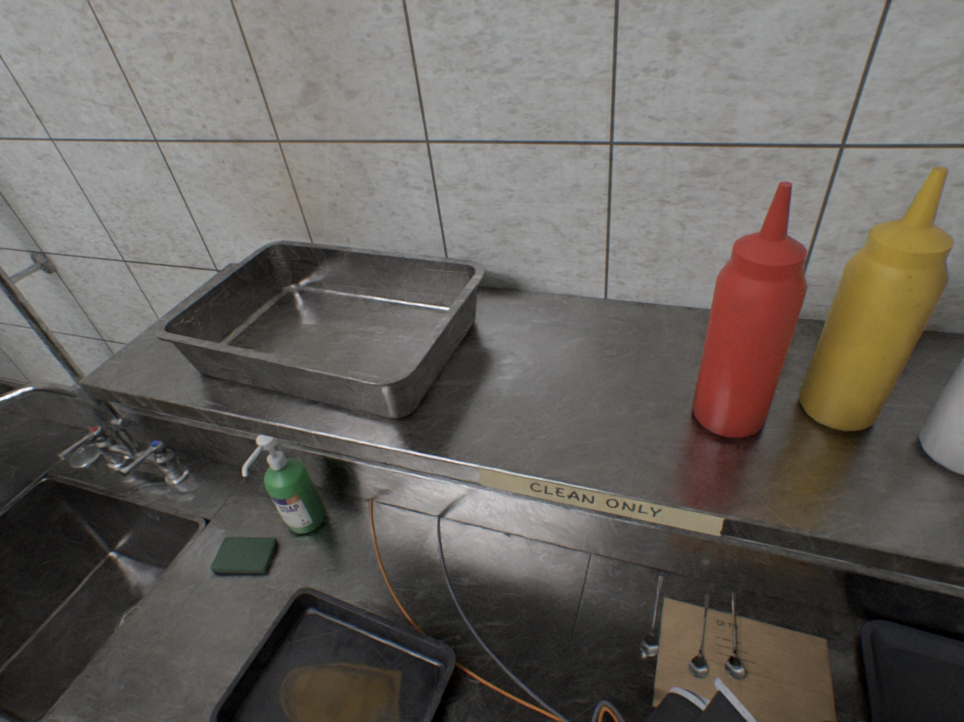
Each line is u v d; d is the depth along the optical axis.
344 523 1.100
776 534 0.410
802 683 0.793
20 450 1.372
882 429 0.462
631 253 0.611
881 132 0.463
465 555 1.017
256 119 0.662
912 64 0.429
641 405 0.515
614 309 0.635
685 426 0.490
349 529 1.088
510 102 0.550
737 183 0.527
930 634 0.810
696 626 0.869
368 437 0.523
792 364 0.534
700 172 0.532
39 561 1.302
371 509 1.113
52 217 0.918
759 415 0.453
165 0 0.604
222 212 0.780
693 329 0.592
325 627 0.937
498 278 0.694
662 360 0.560
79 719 0.872
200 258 0.859
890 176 0.481
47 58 0.709
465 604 0.945
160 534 1.265
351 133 0.632
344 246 0.745
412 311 0.672
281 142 0.672
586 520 0.931
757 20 0.443
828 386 0.448
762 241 0.377
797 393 0.504
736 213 0.545
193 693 0.882
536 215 0.621
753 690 0.793
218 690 0.881
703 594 0.911
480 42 0.523
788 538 0.408
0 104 0.790
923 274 0.369
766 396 0.440
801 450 0.455
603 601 0.922
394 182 0.655
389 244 0.717
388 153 0.633
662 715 0.428
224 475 1.233
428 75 0.560
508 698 0.825
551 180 0.588
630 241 0.602
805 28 0.436
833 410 0.455
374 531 1.074
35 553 1.292
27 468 1.320
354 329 0.657
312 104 0.625
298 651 0.911
